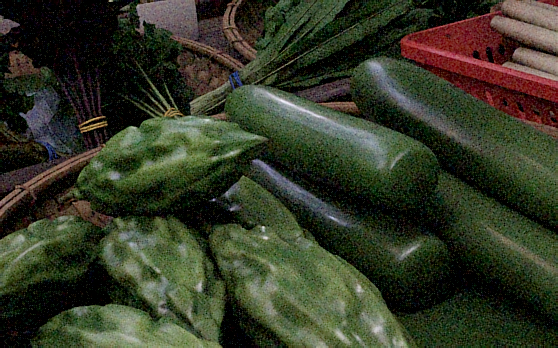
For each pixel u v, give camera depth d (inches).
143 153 18.08
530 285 17.29
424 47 27.40
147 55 33.93
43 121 34.99
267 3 39.87
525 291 17.43
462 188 18.99
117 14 30.98
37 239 17.08
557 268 17.02
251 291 16.08
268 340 16.15
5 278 15.76
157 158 17.82
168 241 17.36
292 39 30.00
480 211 18.38
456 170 19.48
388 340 15.01
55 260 16.99
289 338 15.31
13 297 15.89
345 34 28.81
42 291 16.54
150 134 18.36
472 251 18.19
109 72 33.39
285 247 16.49
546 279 17.06
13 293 15.80
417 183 17.29
